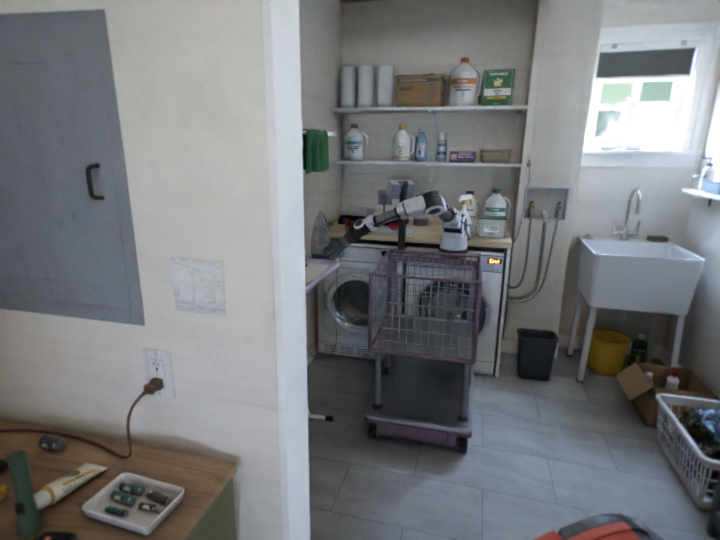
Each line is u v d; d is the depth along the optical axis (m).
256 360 0.941
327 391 2.850
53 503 0.866
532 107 2.979
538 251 3.191
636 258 2.702
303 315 1.007
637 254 3.112
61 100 0.899
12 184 0.981
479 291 2.036
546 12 2.833
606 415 2.644
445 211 2.315
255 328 0.923
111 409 1.079
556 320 3.278
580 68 2.860
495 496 2.025
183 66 0.823
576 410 2.687
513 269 3.265
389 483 2.090
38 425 1.155
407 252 2.605
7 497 0.897
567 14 2.809
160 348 0.998
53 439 1.024
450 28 3.185
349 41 3.376
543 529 1.860
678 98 3.037
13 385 1.142
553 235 3.113
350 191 3.655
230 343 0.947
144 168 0.896
